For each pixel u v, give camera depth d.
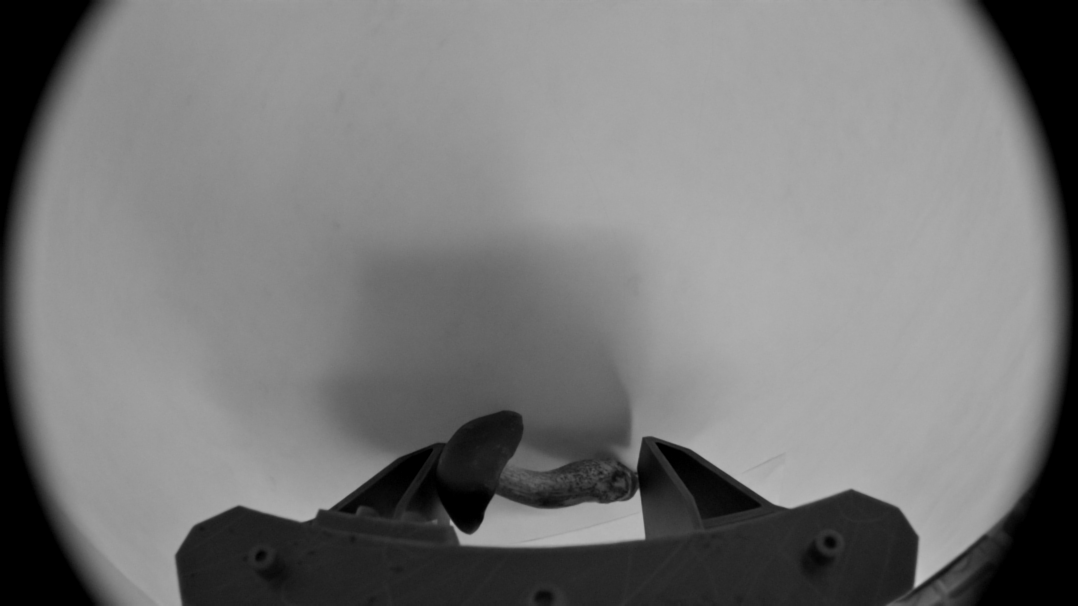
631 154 0.088
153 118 0.072
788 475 0.135
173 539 0.152
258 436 0.115
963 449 0.163
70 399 0.109
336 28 0.072
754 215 0.095
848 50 0.076
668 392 0.113
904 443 0.142
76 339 0.097
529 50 0.079
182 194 0.083
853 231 0.097
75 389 0.107
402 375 0.107
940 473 0.168
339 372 0.106
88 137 0.069
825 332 0.110
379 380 0.107
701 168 0.090
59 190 0.073
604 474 0.108
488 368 0.107
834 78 0.080
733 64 0.080
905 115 0.082
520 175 0.089
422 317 0.101
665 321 0.105
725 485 0.086
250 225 0.089
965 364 0.127
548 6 0.074
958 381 0.131
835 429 0.128
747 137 0.087
